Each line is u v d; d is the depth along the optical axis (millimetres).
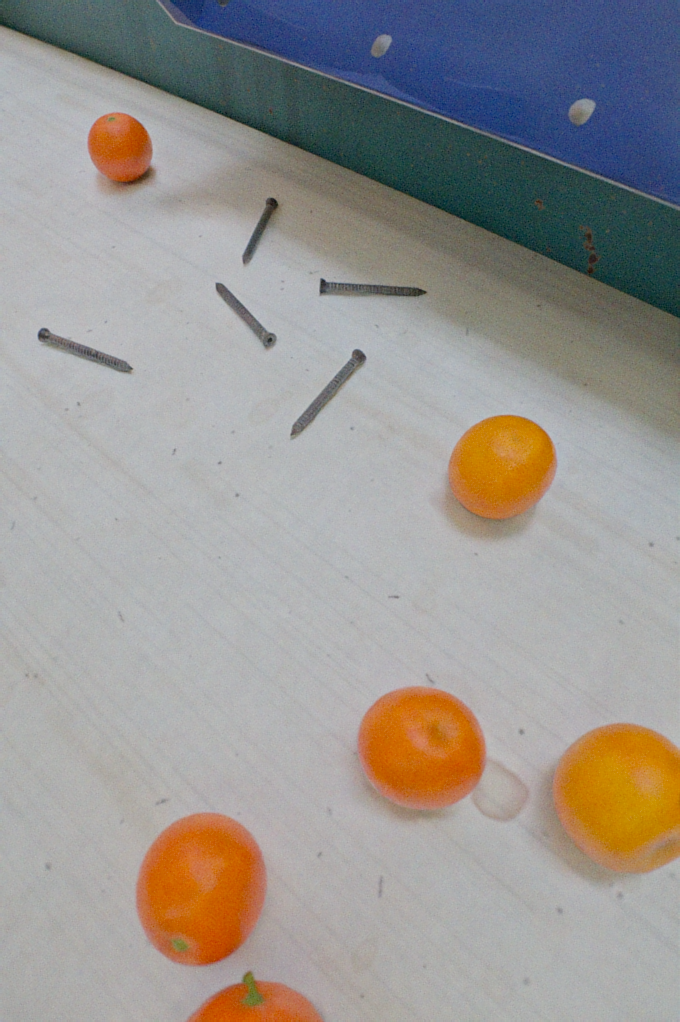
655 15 260
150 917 192
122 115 466
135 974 218
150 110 568
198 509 327
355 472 337
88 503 330
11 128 558
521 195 417
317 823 245
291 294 418
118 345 396
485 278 423
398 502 326
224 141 532
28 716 270
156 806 249
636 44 263
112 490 335
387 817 246
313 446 348
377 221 462
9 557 313
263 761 258
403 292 410
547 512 321
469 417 357
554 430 350
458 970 217
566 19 278
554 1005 211
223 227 462
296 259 439
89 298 422
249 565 308
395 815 246
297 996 192
